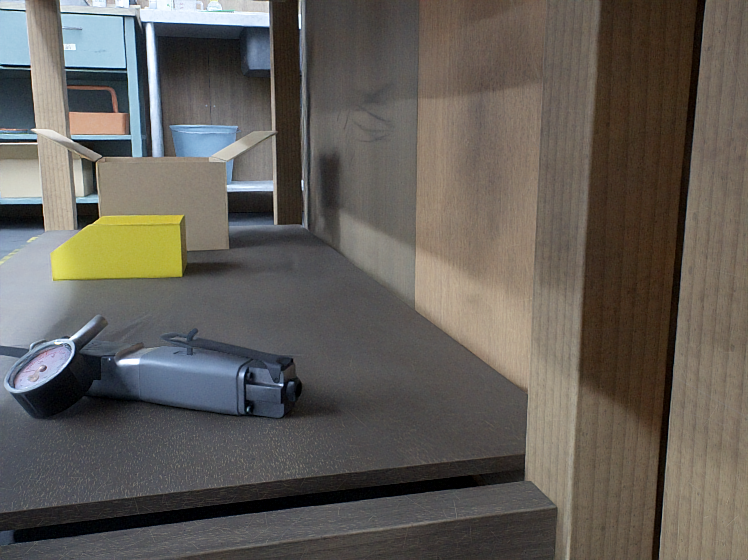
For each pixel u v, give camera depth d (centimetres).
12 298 96.1
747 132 29.1
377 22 111.4
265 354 56.8
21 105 321.4
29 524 42.7
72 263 107.7
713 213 31.1
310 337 78.0
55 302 93.9
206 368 55.9
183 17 281.8
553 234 44.5
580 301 42.0
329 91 148.8
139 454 49.6
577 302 42.1
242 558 41.0
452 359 70.5
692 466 33.2
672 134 41.4
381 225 114.3
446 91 84.2
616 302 42.5
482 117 74.6
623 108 40.3
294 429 53.7
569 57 41.9
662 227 42.3
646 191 41.6
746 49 29.0
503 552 45.1
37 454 49.6
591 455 44.0
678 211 42.4
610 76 39.8
